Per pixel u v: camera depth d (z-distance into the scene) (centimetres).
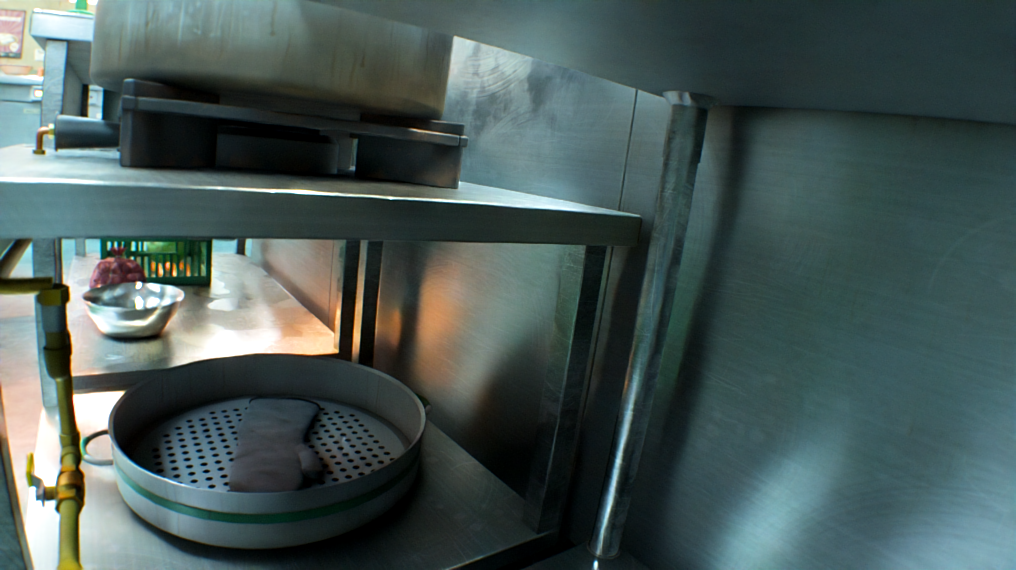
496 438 96.0
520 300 90.0
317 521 66.1
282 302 167.4
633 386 62.8
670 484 67.4
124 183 35.5
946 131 42.7
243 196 40.7
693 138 56.6
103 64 52.9
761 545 57.5
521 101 88.5
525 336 89.2
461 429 104.7
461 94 102.1
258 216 41.8
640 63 45.3
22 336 149.3
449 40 69.7
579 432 80.1
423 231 51.0
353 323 134.1
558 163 82.2
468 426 102.7
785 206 55.3
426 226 51.1
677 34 34.6
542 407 75.0
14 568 37.2
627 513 72.9
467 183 96.7
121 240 156.0
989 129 39.9
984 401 40.8
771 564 56.4
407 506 79.1
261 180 49.9
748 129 58.2
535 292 87.0
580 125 78.4
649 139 69.0
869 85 37.4
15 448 96.6
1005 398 39.5
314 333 144.1
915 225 45.3
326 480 80.2
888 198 47.1
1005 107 33.4
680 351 66.2
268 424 89.4
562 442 74.4
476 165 98.8
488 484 87.8
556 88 82.0
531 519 77.3
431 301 112.1
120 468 65.2
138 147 49.1
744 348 59.5
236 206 40.6
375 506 72.5
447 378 108.1
